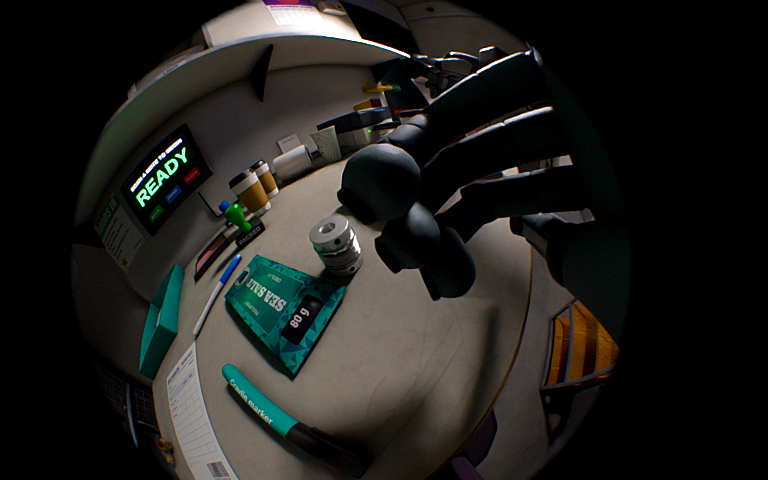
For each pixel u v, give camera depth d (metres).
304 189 0.339
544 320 0.528
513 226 0.057
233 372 0.093
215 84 0.153
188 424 0.058
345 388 0.084
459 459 0.191
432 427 0.053
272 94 0.328
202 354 0.129
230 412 0.079
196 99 0.155
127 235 0.160
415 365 0.082
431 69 0.105
